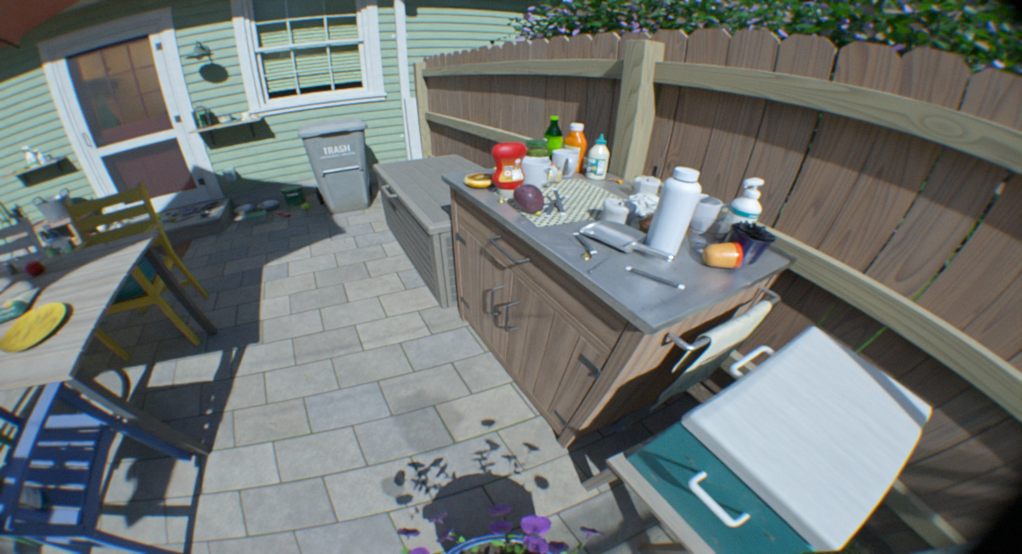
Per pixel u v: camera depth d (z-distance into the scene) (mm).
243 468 870
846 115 502
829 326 705
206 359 1318
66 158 1885
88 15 1263
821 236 687
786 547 260
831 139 580
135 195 1241
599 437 1039
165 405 1056
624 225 715
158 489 716
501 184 906
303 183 3113
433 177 1895
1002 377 264
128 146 2131
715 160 911
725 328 577
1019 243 255
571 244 711
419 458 981
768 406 434
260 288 1834
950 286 404
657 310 519
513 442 1041
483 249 1082
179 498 708
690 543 428
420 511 799
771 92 636
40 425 382
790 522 264
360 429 1077
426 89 2879
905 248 493
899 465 265
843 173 585
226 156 2621
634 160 1141
